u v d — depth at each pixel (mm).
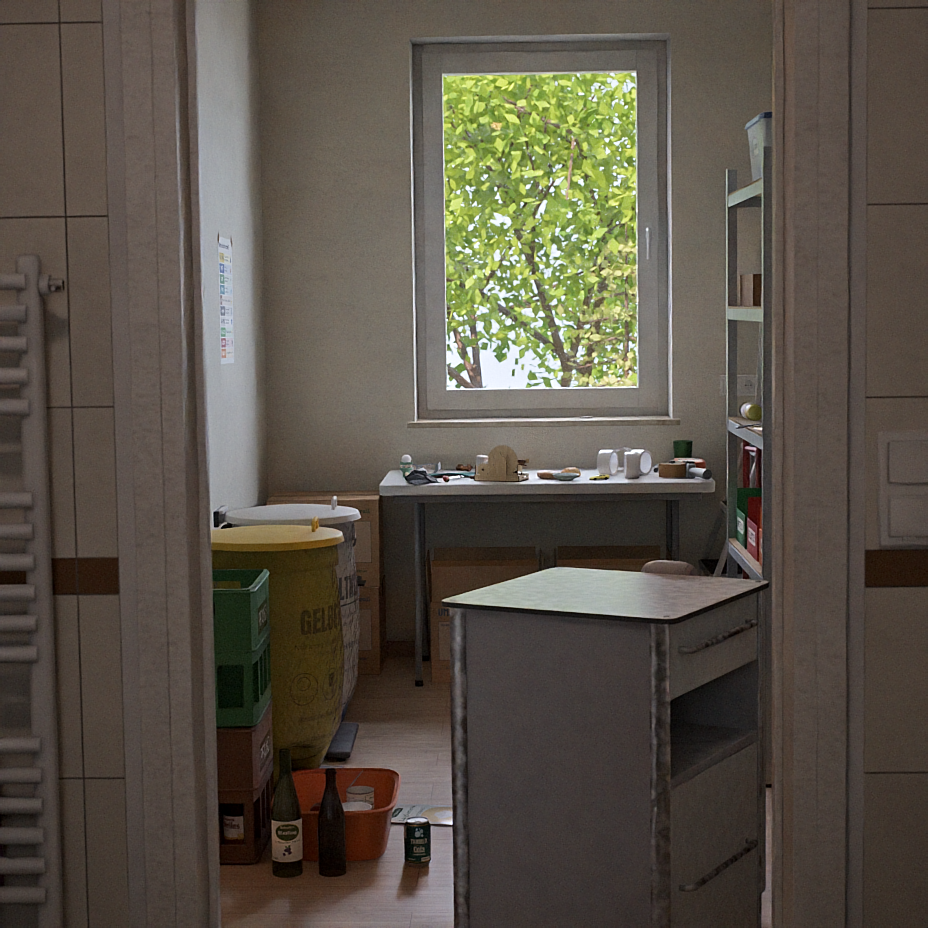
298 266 7224
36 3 2419
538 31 7122
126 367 2464
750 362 7210
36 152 2435
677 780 3047
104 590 2482
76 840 2513
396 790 4808
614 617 3007
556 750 3097
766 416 5191
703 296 7193
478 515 7289
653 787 3008
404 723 6156
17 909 2524
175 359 2448
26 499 2385
